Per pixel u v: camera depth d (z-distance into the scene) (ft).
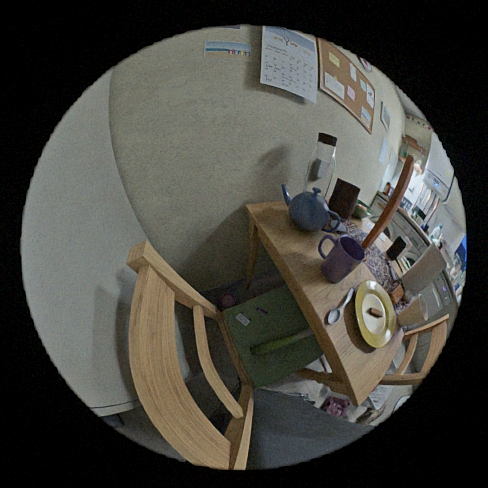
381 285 0.775
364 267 0.952
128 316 0.649
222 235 1.977
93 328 0.255
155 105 0.442
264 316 1.518
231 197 1.555
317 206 1.032
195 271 2.396
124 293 0.708
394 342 0.330
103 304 0.427
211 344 2.285
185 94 0.476
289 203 1.311
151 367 0.215
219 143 1.012
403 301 0.568
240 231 2.048
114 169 0.626
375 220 3.027
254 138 1.063
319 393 1.215
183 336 1.594
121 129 0.435
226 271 2.764
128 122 0.427
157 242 1.602
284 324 1.433
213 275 2.710
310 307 0.751
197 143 0.936
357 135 1.087
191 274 2.422
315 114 0.861
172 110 0.568
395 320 0.475
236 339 1.298
